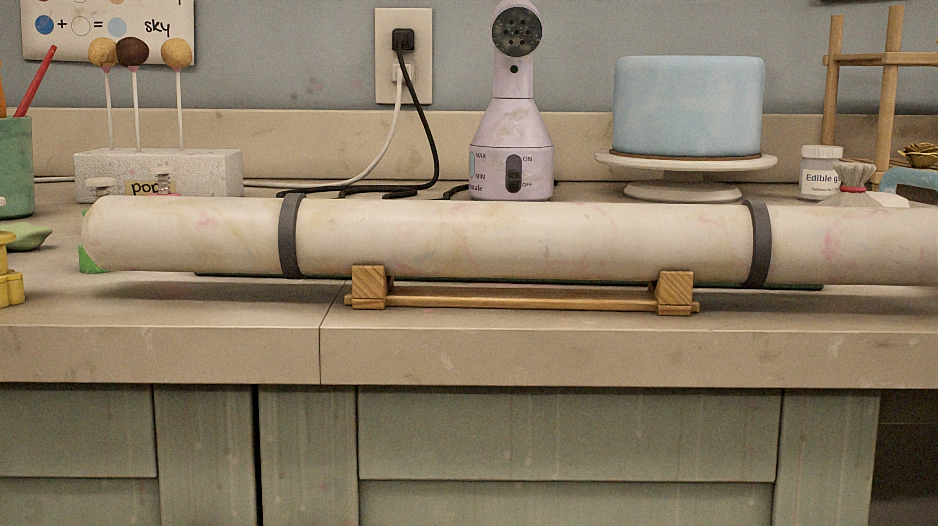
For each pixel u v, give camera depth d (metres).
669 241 0.506
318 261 0.520
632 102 0.963
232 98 1.151
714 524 0.536
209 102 1.152
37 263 0.638
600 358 0.489
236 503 0.528
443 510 0.534
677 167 0.926
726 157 0.946
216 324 0.488
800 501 0.528
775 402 0.516
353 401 0.516
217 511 0.529
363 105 1.153
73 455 0.522
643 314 0.516
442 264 0.517
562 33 1.137
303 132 1.140
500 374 0.491
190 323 0.490
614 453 0.522
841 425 0.519
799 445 0.522
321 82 1.148
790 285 0.577
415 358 0.489
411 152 1.145
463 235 0.511
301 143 1.143
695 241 0.505
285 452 0.522
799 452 0.522
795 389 0.515
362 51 1.140
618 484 0.531
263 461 0.523
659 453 0.522
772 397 0.516
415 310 0.521
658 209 0.515
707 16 1.133
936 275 0.505
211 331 0.486
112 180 0.612
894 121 1.139
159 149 0.970
